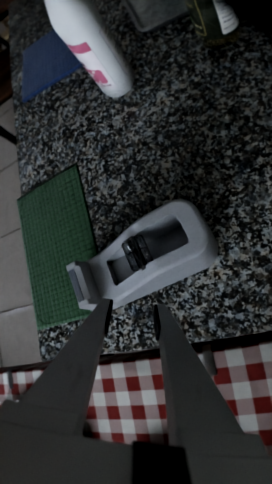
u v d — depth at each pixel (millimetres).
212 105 309
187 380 108
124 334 337
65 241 401
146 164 348
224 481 55
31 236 441
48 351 397
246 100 288
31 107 485
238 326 272
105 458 62
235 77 297
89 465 60
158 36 359
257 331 262
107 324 158
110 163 378
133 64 377
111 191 372
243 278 274
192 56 329
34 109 480
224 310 281
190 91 326
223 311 281
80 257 383
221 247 290
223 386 380
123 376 465
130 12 370
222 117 302
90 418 488
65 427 82
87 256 378
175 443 79
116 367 473
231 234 285
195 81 324
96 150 393
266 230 267
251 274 271
